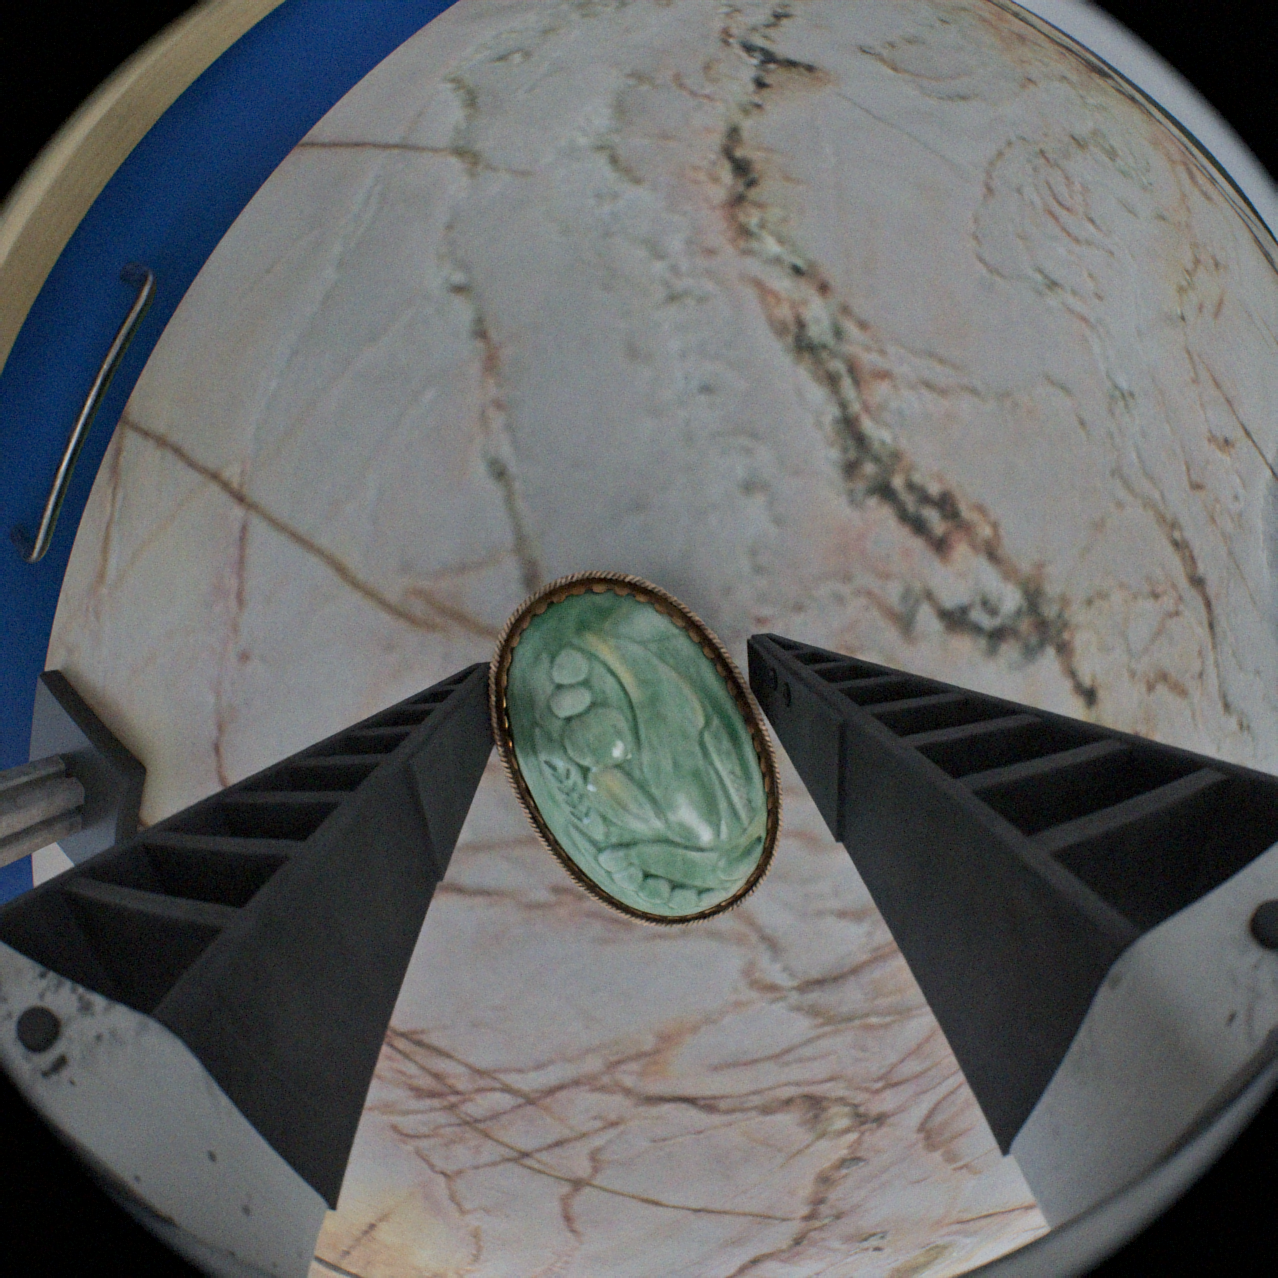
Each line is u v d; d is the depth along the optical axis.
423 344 0.137
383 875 0.055
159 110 0.092
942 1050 0.148
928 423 0.137
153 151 0.121
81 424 0.159
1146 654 0.140
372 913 0.051
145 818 0.145
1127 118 0.126
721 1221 0.154
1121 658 0.141
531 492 0.139
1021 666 0.141
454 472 0.139
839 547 0.139
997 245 0.134
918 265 0.135
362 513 0.139
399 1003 0.147
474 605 0.140
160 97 0.086
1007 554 0.139
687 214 0.134
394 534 0.139
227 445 0.138
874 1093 0.149
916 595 0.140
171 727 0.143
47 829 0.114
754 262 0.135
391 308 0.136
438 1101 0.150
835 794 0.070
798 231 0.134
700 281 0.136
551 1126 0.150
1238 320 0.132
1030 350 0.136
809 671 0.088
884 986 0.146
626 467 0.138
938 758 0.056
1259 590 0.139
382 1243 0.158
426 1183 0.153
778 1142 0.150
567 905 0.145
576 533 0.139
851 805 0.067
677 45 0.129
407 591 0.140
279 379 0.137
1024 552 0.139
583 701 0.095
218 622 0.141
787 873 0.144
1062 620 0.140
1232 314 0.132
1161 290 0.133
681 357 0.137
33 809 0.106
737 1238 0.155
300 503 0.139
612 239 0.135
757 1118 0.149
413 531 0.139
